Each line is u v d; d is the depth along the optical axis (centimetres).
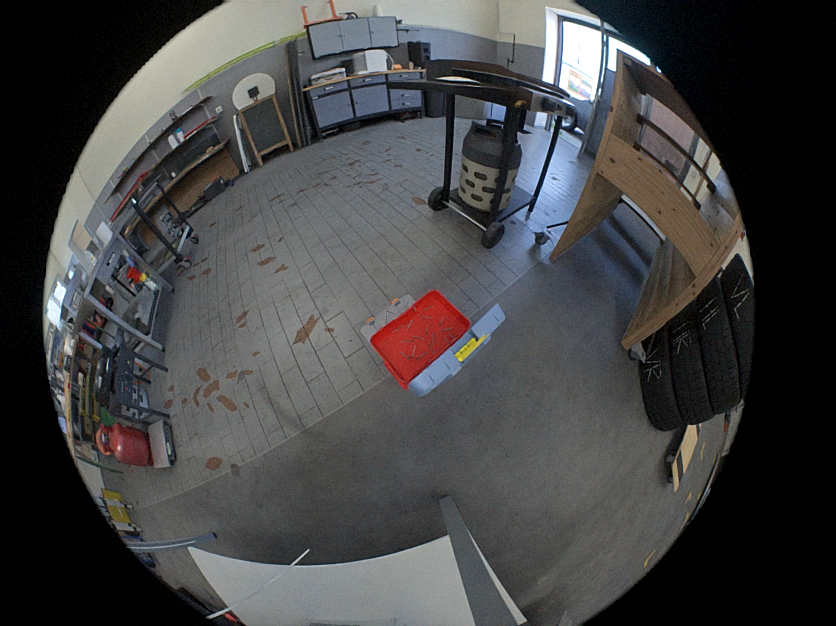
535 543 42.5
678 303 34.4
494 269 102.3
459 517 40.1
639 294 87.4
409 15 95.5
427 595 25.8
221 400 81.1
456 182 141.6
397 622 17.3
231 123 160.4
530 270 100.7
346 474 66.5
